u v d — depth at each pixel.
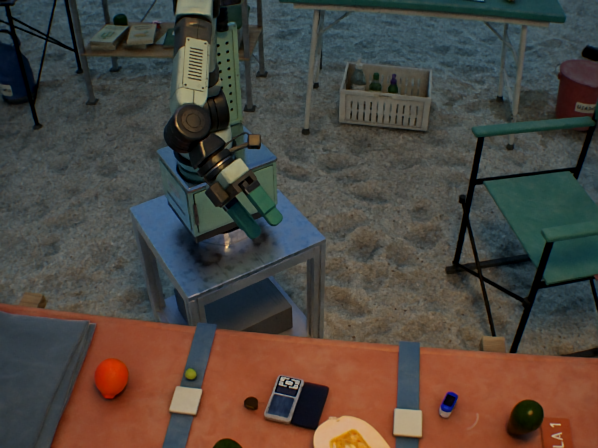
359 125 3.293
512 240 2.662
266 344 1.602
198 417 1.451
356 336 2.296
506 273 2.517
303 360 1.568
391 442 1.401
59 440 1.394
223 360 1.567
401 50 3.931
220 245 1.817
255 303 2.077
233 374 1.538
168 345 1.599
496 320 2.342
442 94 3.538
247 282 1.765
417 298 2.428
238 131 1.809
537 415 1.323
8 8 2.874
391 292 2.452
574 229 1.741
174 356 1.576
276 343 1.604
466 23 4.253
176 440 1.402
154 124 3.318
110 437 1.405
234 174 1.156
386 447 1.313
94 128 3.300
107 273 2.525
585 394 1.476
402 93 3.445
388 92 3.361
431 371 1.539
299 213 1.919
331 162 3.063
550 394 1.481
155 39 3.393
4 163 3.083
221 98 1.587
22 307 1.679
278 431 1.425
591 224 1.757
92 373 1.536
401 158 3.088
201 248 1.809
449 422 1.437
